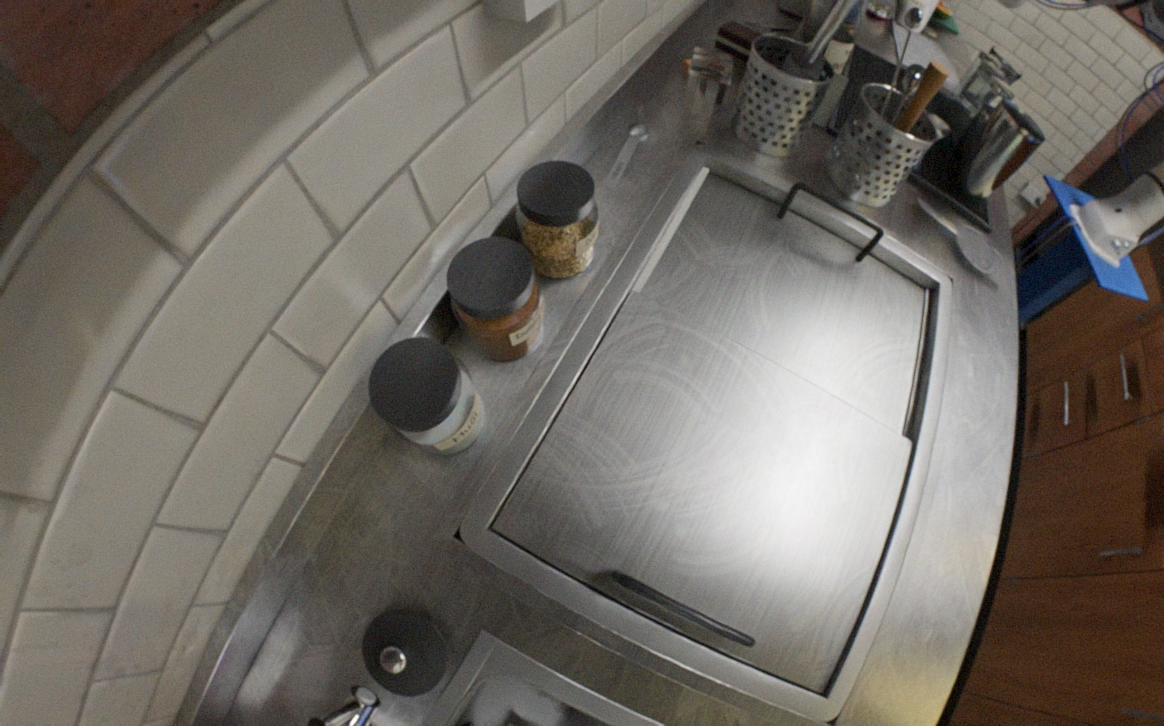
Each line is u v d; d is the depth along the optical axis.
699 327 0.444
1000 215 0.503
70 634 0.142
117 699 0.180
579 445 0.405
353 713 0.243
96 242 0.120
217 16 0.119
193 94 0.130
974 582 0.325
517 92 0.356
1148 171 0.401
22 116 0.068
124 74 0.097
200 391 0.211
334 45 0.181
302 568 0.356
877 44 0.683
